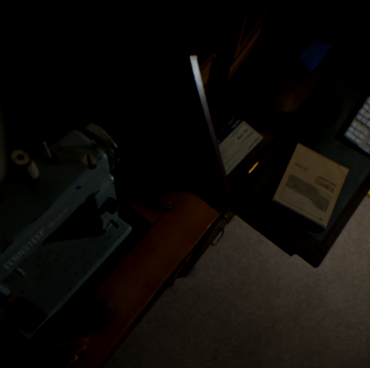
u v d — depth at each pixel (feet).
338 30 3.387
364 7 3.451
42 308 2.224
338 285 5.664
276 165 2.978
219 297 5.217
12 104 2.170
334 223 2.955
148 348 4.825
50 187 1.631
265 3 2.891
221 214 3.419
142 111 2.599
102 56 2.443
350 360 5.377
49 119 2.467
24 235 1.585
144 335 4.858
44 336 2.265
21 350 2.218
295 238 2.843
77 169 1.680
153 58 2.148
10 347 2.210
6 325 2.165
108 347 2.326
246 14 2.665
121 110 2.760
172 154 2.808
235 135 2.956
